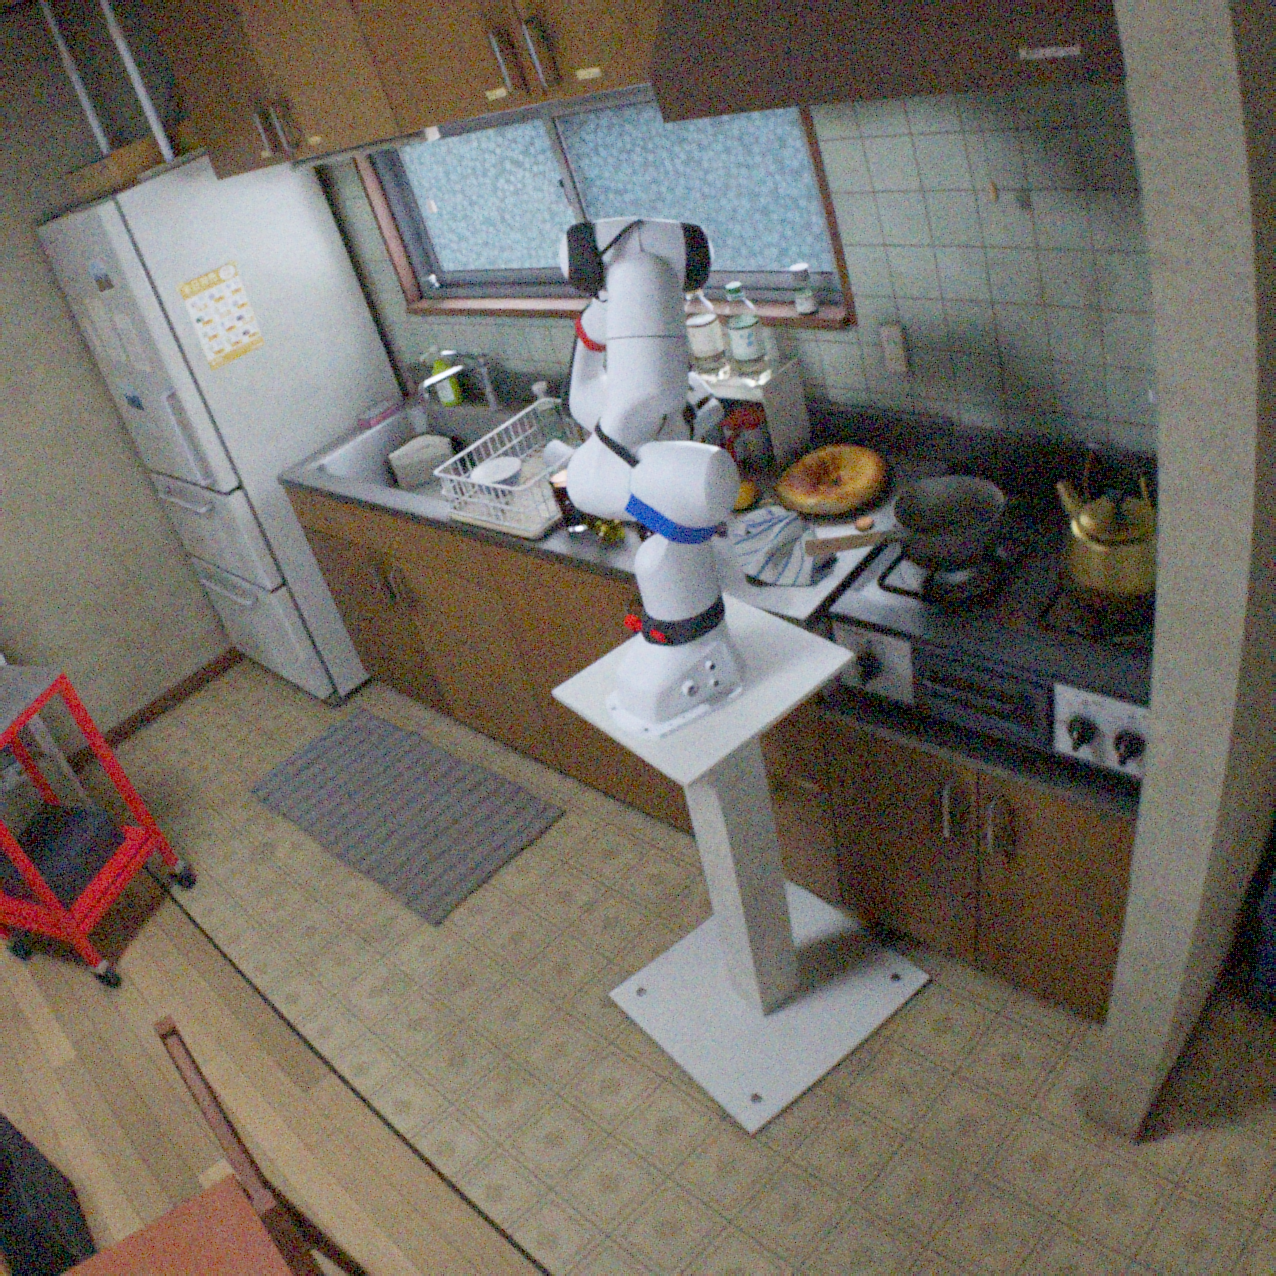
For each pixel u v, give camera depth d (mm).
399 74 1955
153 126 2776
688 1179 1612
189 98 2645
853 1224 1411
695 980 1982
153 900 2845
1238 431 768
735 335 1950
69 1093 2284
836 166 1706
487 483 2187
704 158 2024
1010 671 1340
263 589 3227
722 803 1592
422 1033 2136
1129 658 1224
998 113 1399
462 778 2839
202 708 3683
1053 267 1461
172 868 2801
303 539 3189
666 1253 1502
